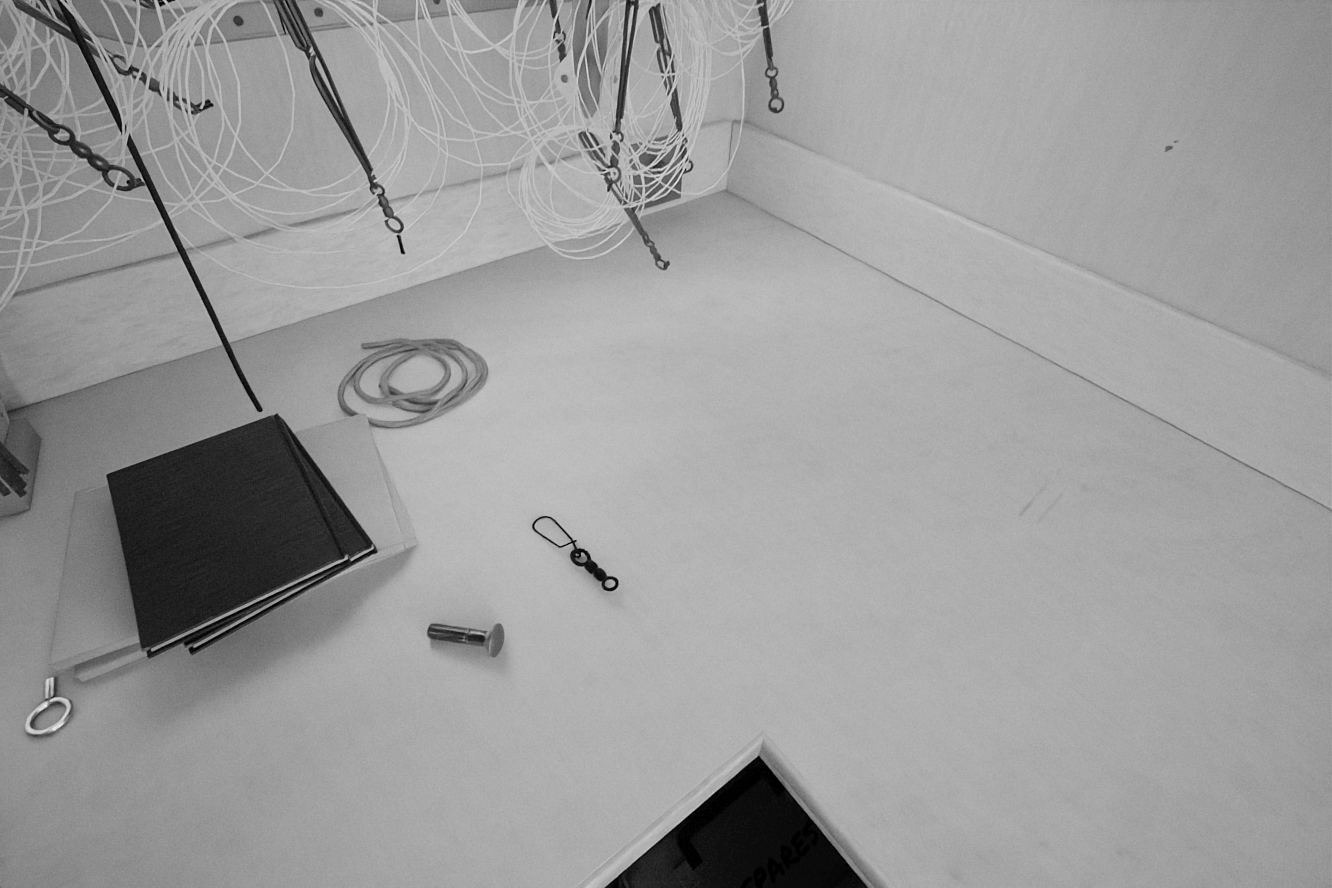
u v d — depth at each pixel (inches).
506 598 20.49
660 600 20.59
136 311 26.68
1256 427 24.93
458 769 16.85
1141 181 25.31
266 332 30.22
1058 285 28.66
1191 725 18.20
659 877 36.09
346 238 30.10
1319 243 22.04
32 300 24.50
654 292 33.62
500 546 21.91
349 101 27.78
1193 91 23.08
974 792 16.79
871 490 24.18
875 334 31.46
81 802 16.09
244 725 17.50
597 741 17.44
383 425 25.78
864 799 16.60
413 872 15.22
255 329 29.83
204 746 17.10
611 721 17.83
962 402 27.98
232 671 18.56
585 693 18.37
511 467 24.51
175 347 28.25
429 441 25.39
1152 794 16.88
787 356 29.99
